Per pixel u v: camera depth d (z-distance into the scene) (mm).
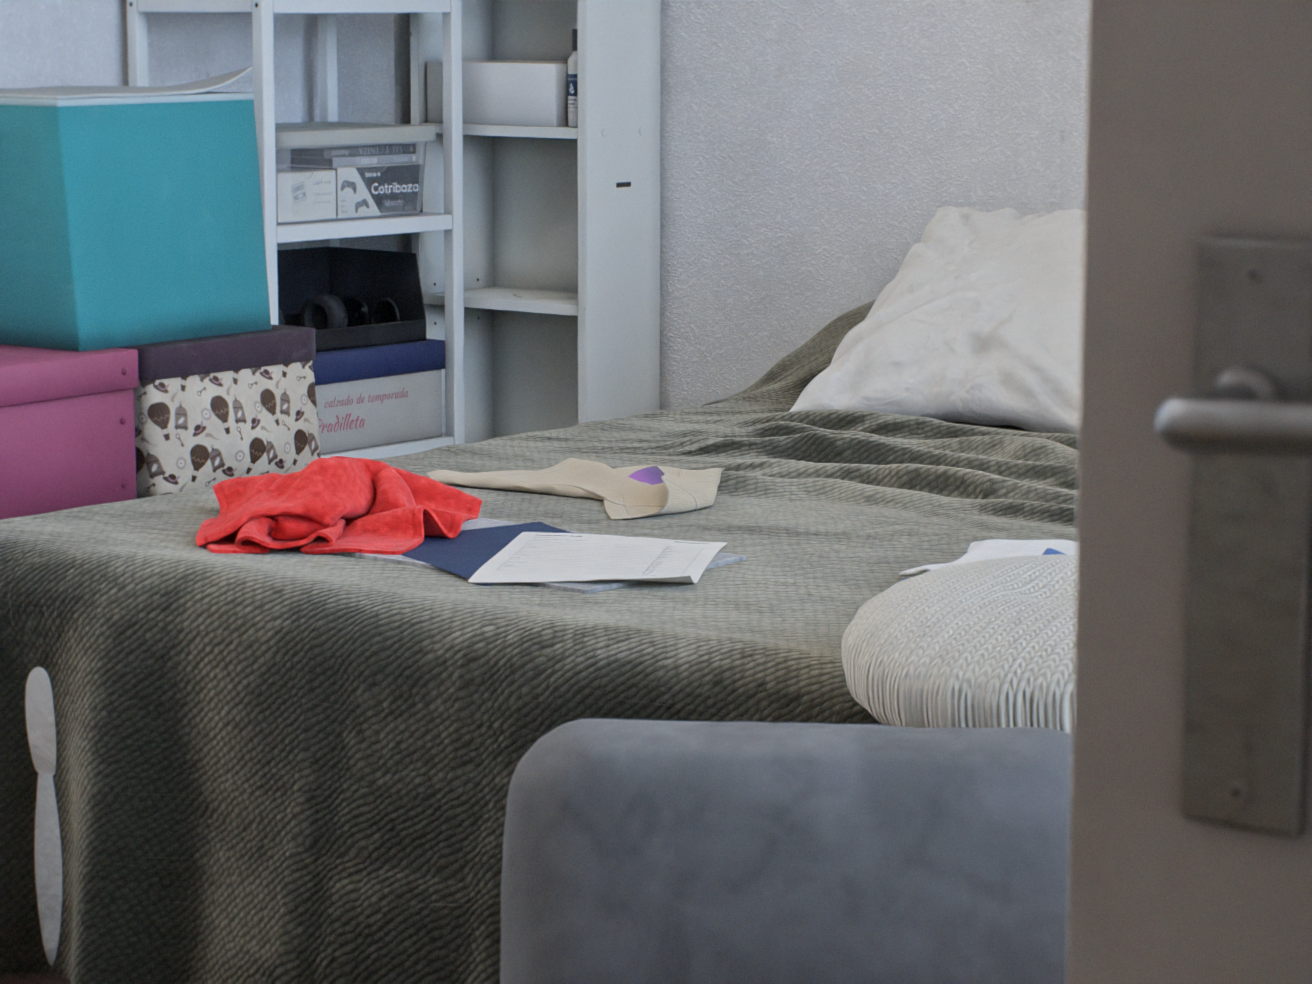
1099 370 993
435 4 4990
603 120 4966
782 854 1988
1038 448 3865
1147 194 976
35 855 3286
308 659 2998
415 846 2912
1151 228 976
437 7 4994
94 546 3261
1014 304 4211
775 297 5005
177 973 3145
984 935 1961
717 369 5091
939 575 2628
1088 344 994
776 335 5012
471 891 2869
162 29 5012
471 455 3935
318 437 4691
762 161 4988
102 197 4362
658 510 3504
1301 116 942
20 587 3245
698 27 5032
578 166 4950
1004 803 2000
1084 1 4610
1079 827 1018
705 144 5051
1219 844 988
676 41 5061
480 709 2874
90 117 4335
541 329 5274
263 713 3035
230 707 3069
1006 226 4390
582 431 4154
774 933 1966
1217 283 959
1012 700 2422
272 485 3341
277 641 3024
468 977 2869
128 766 3141
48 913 3281
